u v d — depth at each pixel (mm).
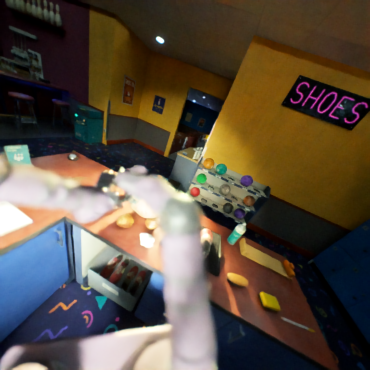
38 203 263
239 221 2677
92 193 363
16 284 723
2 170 210
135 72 3928
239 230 1009
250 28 1779
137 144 5261
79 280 1205
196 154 2838
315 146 2119
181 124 15418
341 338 1657
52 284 986
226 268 872
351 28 1296
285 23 1521
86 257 1078
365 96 1770
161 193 306
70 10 3034
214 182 2825
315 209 2462
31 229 666
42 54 3639
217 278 792
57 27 3115
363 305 1763
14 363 323
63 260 979
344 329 1771
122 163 3499
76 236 919
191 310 244
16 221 660
